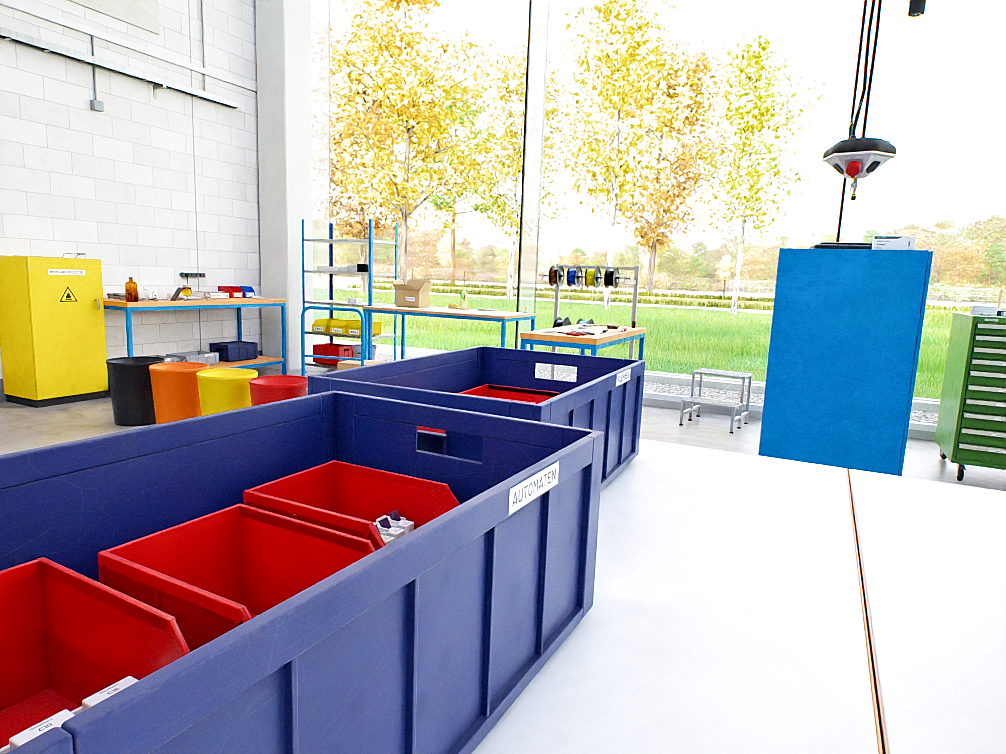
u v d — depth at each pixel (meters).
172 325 6.978
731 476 1.323
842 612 0.784
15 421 4.934
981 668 0.678
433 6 21.535
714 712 0.592
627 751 0.539
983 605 0.815
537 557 0.611
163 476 0.680
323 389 1.010
